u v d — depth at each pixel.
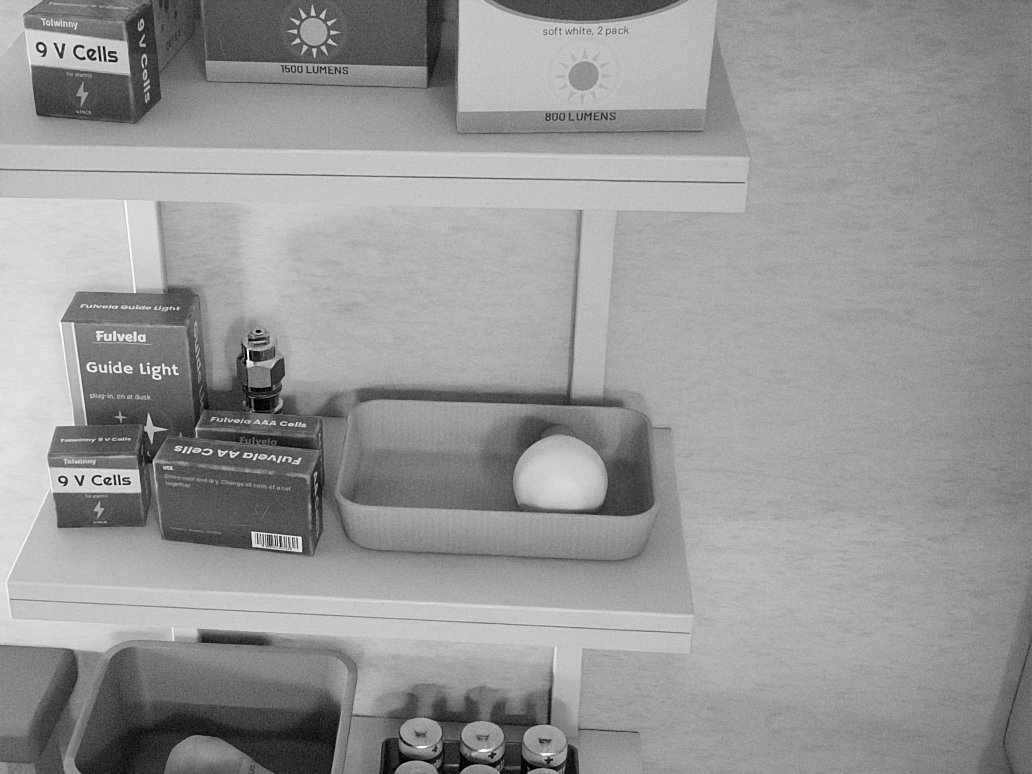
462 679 1.255
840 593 1.166
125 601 0.976
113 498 1.011
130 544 1.008
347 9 0.848
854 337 1.050
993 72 0.943
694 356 1.072
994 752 1.233
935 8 0.927
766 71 0.959
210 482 0.976
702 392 1.087
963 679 1.197
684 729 1.257
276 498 0.971
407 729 1.183
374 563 0.983
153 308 1.043
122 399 1.059
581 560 0.979
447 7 0.960
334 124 0.825
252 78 0.879
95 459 0.995
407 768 1.149
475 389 1.106
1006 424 1.073
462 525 0.965
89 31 0.812
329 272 1.069
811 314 1.044
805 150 0.983
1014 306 1.024
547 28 0.775
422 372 1.104
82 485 1.006
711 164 0.776
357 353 1.102
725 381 1.080
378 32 0.852
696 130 0.801
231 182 0.812
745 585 1.172
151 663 1.238
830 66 0.953
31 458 1.185
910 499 1.114
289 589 0.964
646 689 1.239
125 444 1.004
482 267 1.054
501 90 0.794
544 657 1.233
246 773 1.172
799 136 0.979
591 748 1.248
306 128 0.822
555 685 1.232
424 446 1.078
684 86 0.788
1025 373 1.050
